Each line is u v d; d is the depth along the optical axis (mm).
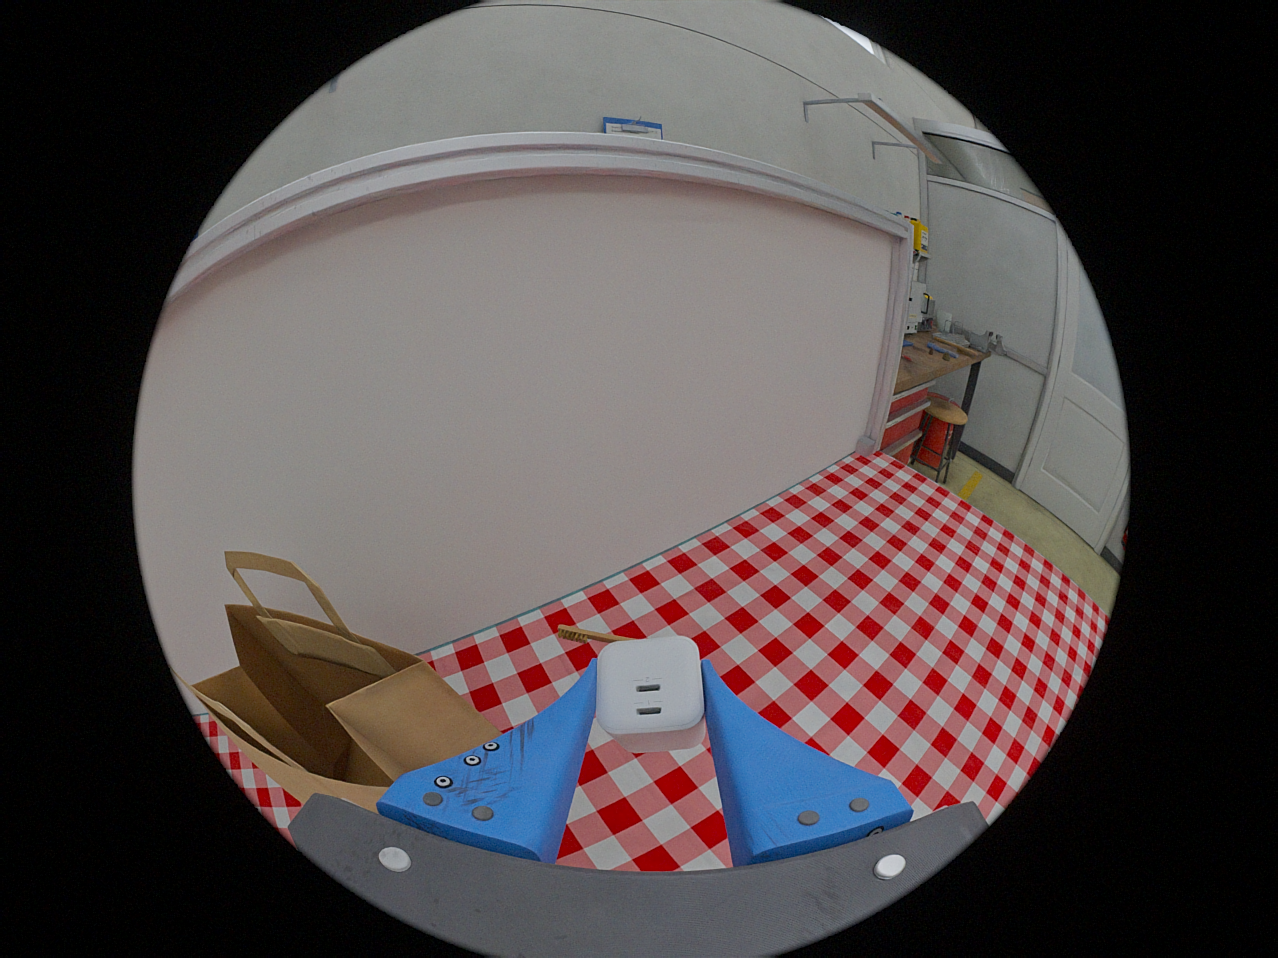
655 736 121
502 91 731
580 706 108
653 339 474
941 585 543
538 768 74
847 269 607
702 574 627
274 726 201
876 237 613
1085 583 1120
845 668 454
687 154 329
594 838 296
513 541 502
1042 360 1545
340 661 254
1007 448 2031
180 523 221
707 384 554
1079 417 1337
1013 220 1273
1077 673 272
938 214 1844
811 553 647
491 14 487
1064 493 1571
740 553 661
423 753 229
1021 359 1711
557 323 401
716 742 96
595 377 457
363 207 237
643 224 391
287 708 233
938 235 1941
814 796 58
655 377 502
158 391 159
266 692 204
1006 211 1287
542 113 836
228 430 242
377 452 356
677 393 533
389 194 235
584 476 515
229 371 222
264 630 238
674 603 580
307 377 280
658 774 363
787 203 470
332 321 273
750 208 446
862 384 809
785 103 1128
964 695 363
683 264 442
